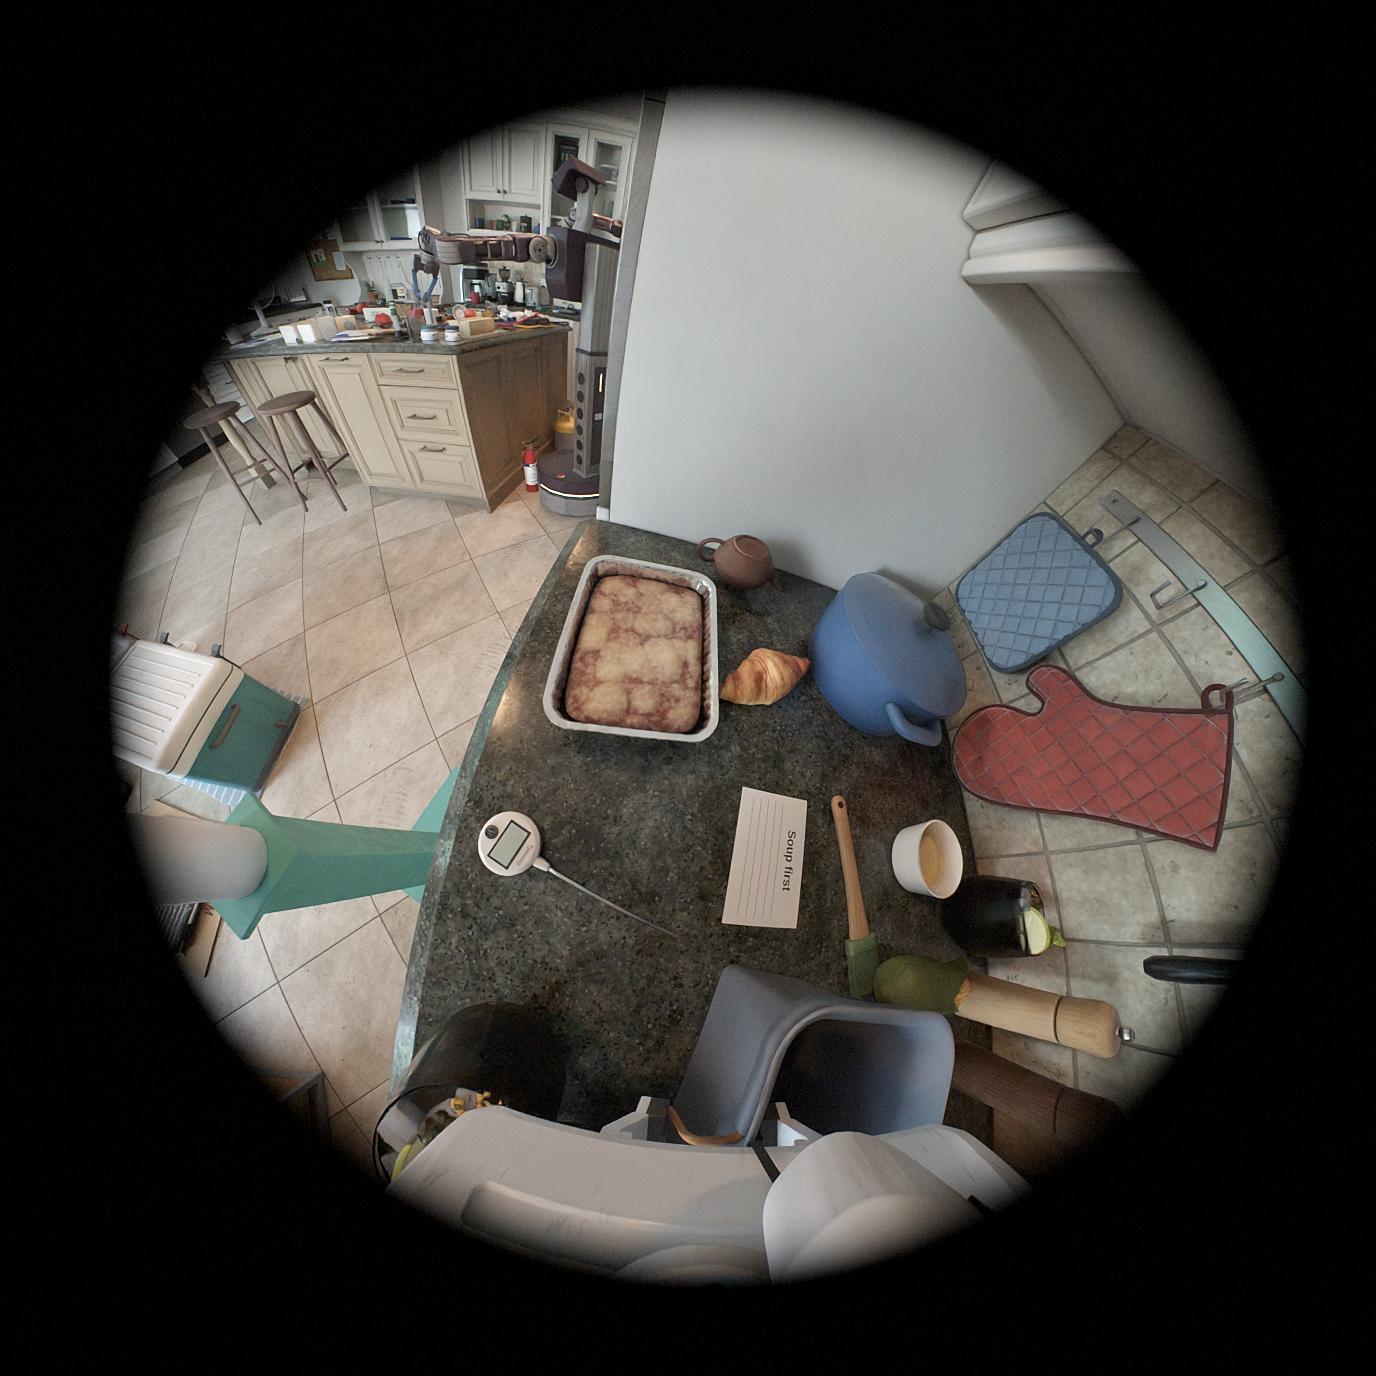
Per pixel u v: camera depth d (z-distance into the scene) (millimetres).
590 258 673
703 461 338
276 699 647
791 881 258
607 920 204
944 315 166
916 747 393
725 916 228
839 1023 159
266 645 779
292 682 783
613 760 267
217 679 438
